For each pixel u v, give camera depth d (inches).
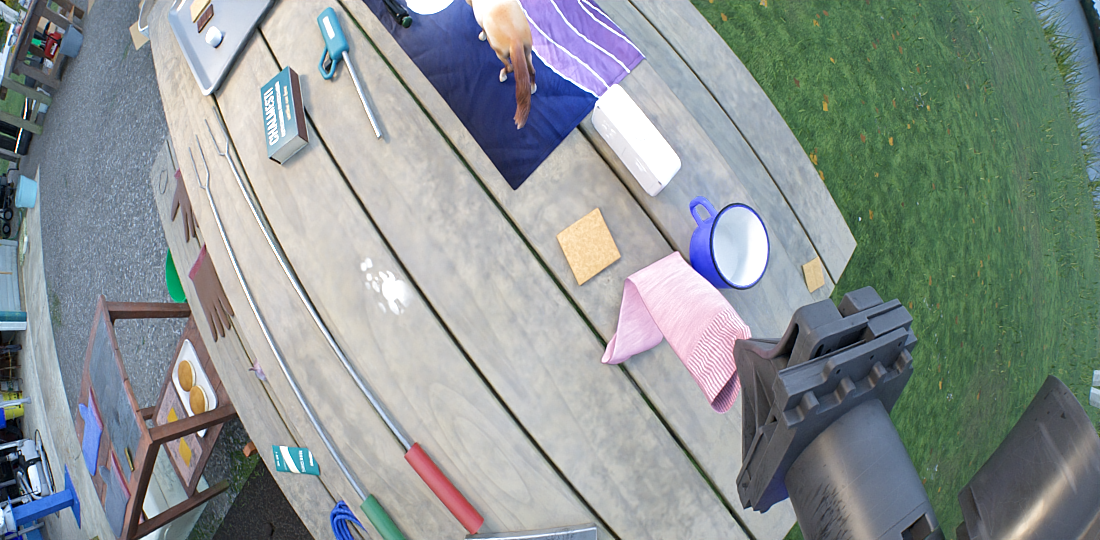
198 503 38.85
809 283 31.26
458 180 19.53
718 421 19.02
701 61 32.41
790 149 32.09
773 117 32.21
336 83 19.80
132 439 22.13
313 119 19.71
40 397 46.82
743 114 32.20
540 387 19.11
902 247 48.57
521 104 17.31
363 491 18.83
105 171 49.96
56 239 49.33
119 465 21.95
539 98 19.65
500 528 18.78
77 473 46.20
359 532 30.88
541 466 18.94
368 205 19.49
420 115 19.69
